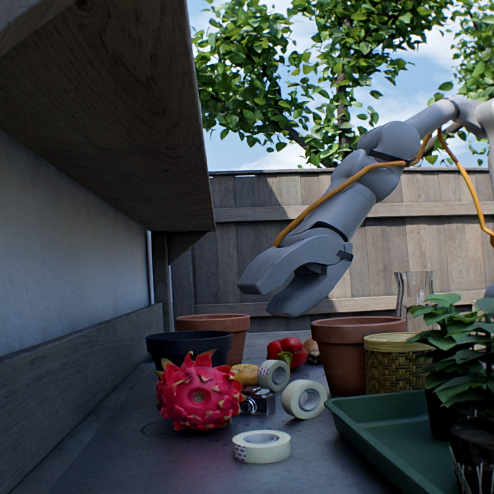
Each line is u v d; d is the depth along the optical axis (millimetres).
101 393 692
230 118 6223
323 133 6158
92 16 259
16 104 389
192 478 398
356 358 651
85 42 291
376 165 616
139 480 394
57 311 659
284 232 625
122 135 503
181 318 936
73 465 427
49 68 325
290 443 453
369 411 522
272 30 5656
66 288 708
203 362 557
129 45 301
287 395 568
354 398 524
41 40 282
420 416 524
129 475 405
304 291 588
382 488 355
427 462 392
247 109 6435
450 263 2344
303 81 6101
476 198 745
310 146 6120
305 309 573
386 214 2314
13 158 529
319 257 576
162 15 265
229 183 2344
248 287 579
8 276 506
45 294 617
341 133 5818
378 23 5529
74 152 557
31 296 568
